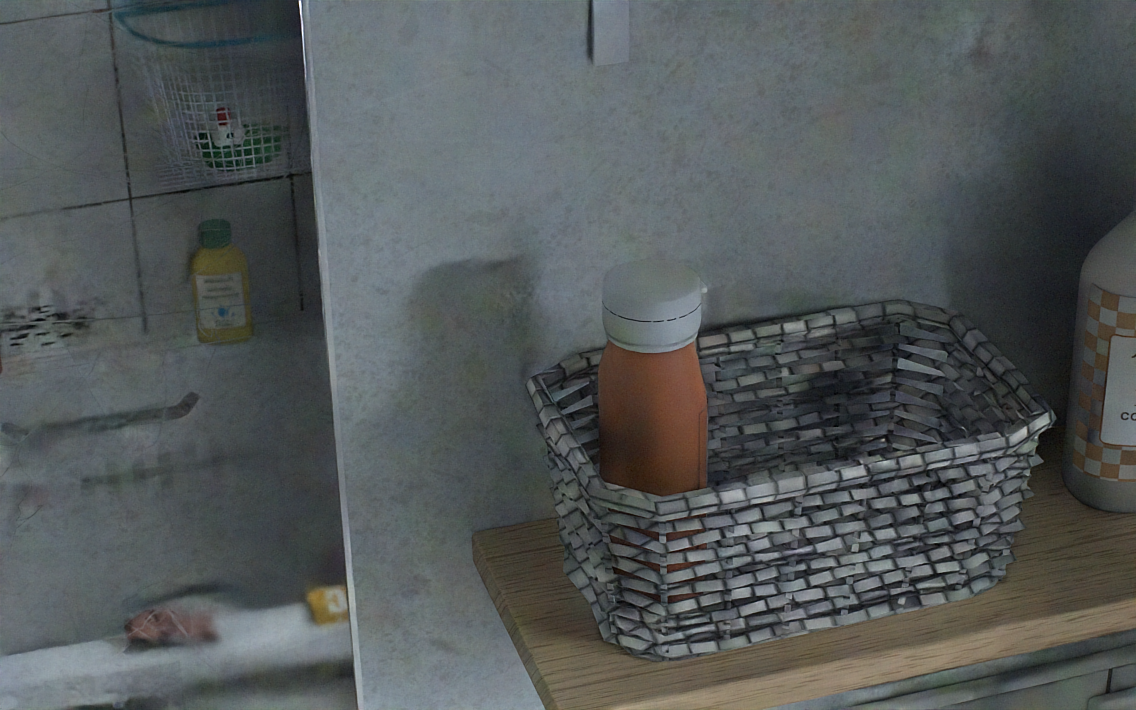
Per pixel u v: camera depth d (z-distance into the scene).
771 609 1.019
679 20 0.994
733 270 1.061
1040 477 1.116
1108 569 1.046
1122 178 1.101
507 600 1.037
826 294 1.082
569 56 0.988
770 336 1.063
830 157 1.048
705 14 0.997
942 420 1.084
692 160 1.028
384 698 1.118
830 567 1.046
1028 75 1.058
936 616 1.018
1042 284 1.116
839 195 1.059
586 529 0.993
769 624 0.990
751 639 0.994
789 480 0.949
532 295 1.037
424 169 0.993
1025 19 1.044
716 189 1.039
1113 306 1.033
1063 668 1.229
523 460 1.077
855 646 1.000
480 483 1.076
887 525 1.075
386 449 1.053
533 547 1.073
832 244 1.070
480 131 0.992
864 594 1.005
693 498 0.938
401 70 0.968
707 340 1.055
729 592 0.977
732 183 1.040
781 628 1.000
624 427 0.981
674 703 0.974
